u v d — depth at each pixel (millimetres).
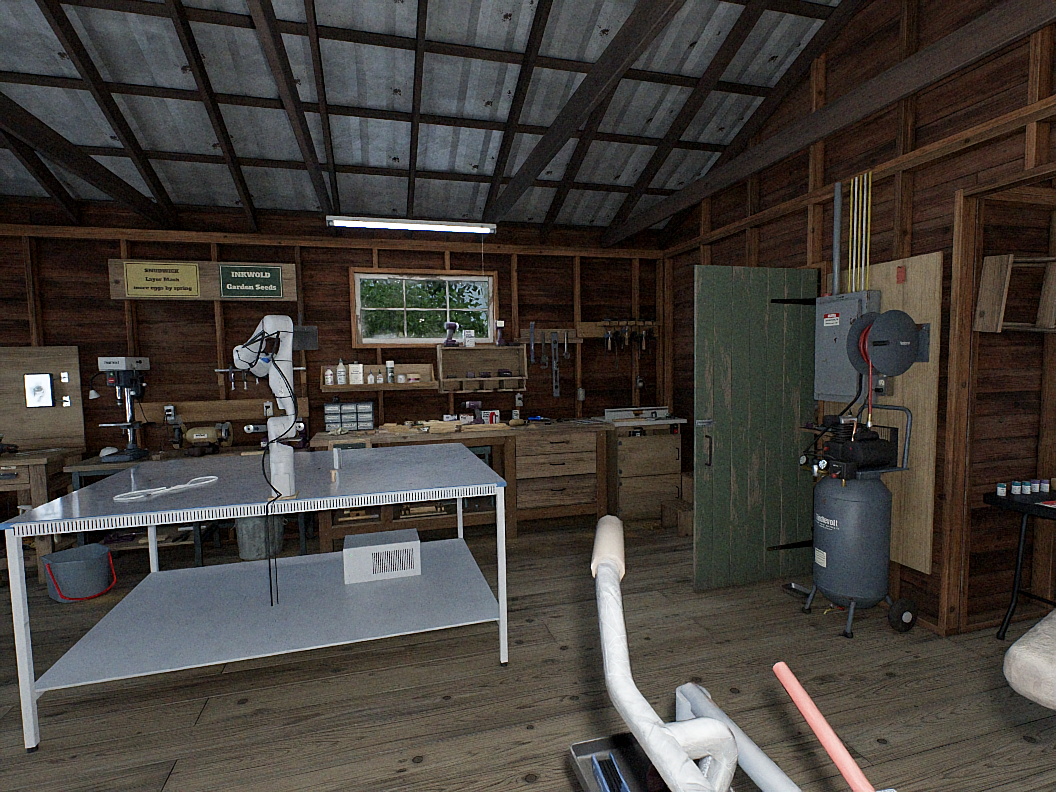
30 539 3798
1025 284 2839
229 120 3489
